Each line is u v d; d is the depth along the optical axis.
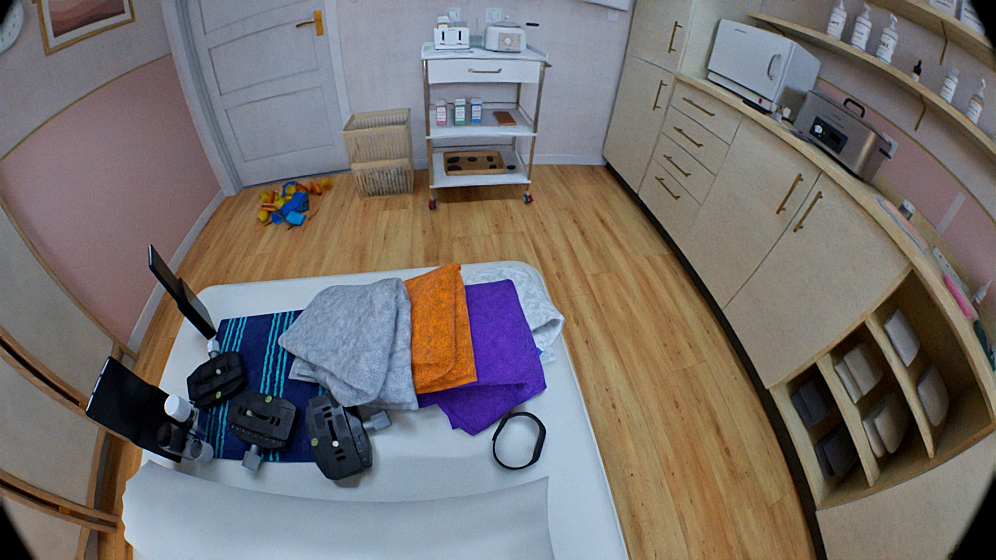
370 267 1.333
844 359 0.569
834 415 0.686
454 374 0.327
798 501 0.573
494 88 1.642
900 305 0.484
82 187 0.541
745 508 0.620
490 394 0.346
